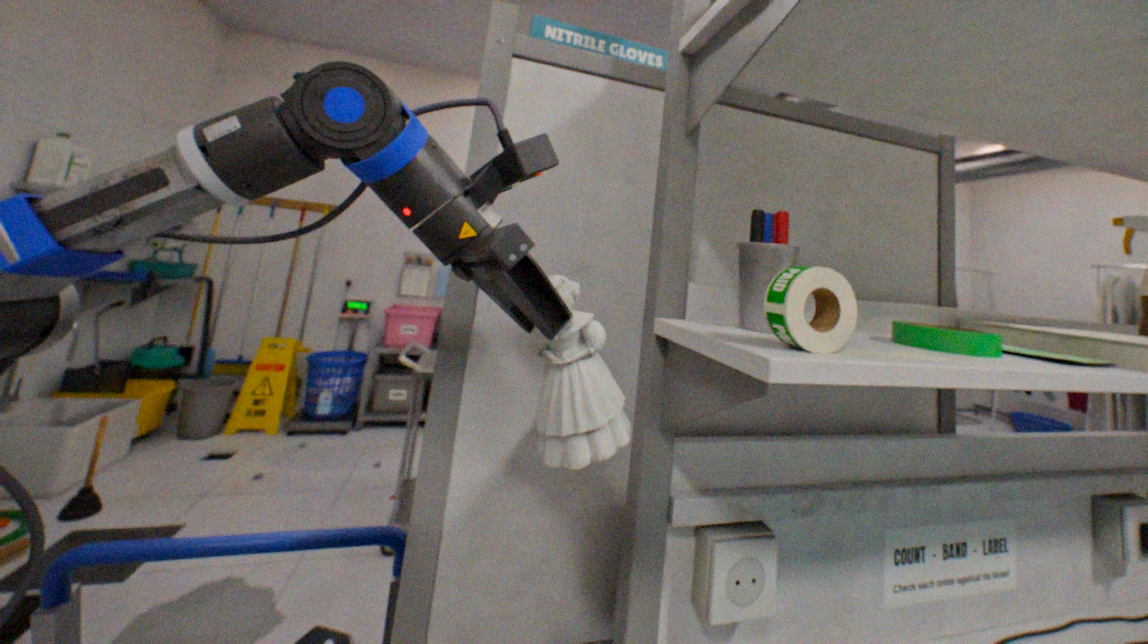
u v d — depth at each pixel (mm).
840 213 771
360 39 3768
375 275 3927
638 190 662
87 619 1548
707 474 568
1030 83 587
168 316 3467
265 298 3668
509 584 554
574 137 641
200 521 2125
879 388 756
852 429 731
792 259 512
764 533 546
